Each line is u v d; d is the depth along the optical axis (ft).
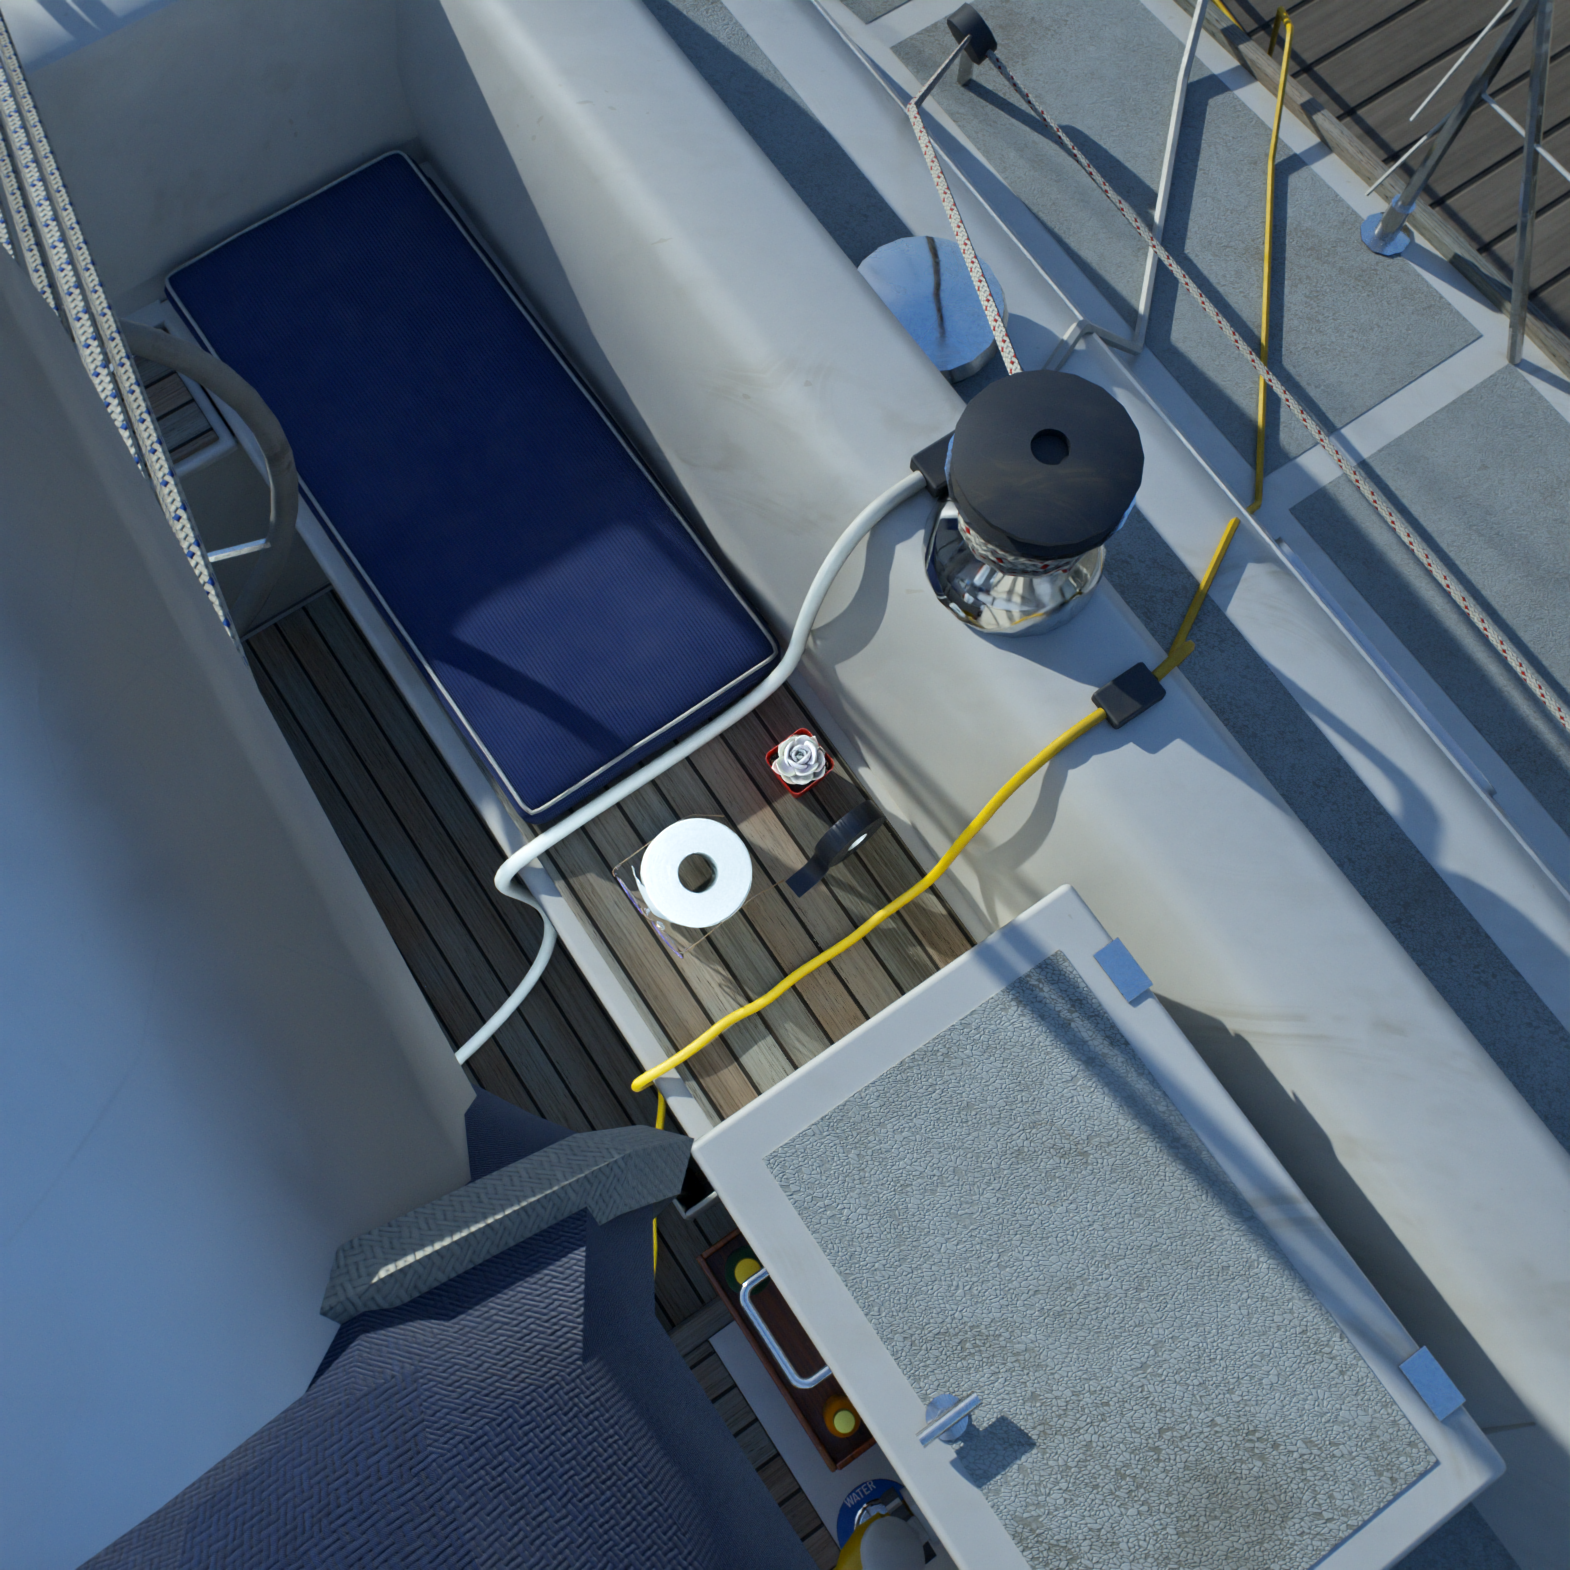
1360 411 7.404
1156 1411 3.895
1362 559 7.170
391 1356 0.607
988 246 5.948
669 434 5.590
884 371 4.957
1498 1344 4.162
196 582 1.027
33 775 0.668
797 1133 4.088
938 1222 4.022
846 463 4.879
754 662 5.643
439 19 5.641
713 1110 5.312
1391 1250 4.327
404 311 6.023
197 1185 0.608
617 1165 0.742
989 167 7.788
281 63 5.767
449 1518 0.541
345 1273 0.638
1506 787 6.854
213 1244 0.601
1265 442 7.344
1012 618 4.610
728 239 5.095
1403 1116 4.282
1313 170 7.814
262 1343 0.591
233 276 6.063
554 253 5.698
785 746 5.512
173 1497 0.555
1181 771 4.571
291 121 5.978
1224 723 5.324
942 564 4.639
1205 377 7.444
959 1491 3.836
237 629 5.862
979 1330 3.945
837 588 5.141
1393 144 10.573
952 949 5.495
